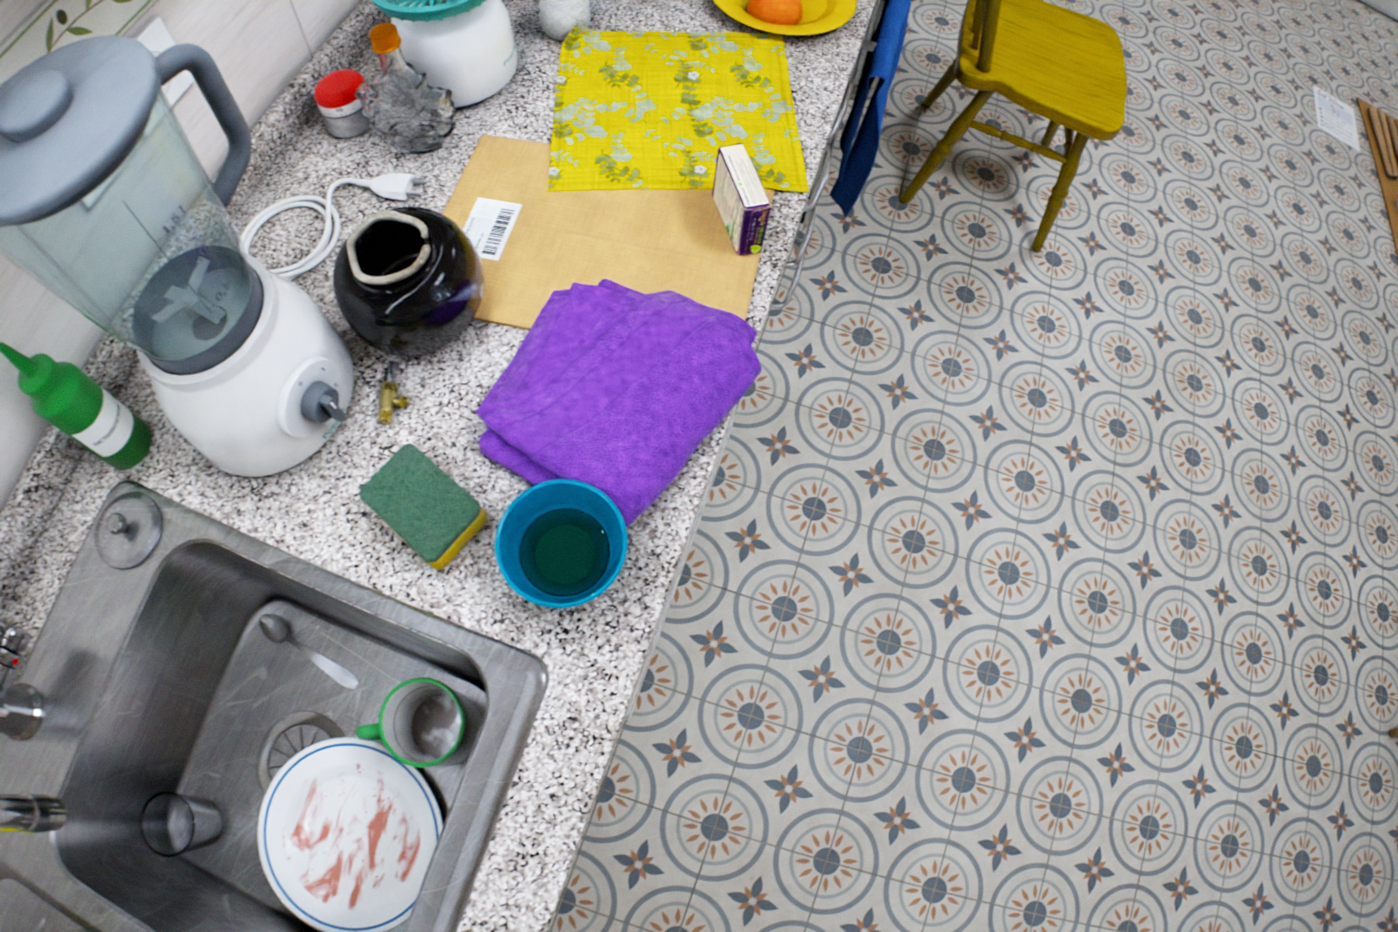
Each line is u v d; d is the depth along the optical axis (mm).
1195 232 2048
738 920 1323
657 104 861
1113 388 1811
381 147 820
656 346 696
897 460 1698
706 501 1503
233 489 656
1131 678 1535
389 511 626
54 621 590
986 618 1572
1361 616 1613
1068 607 1590
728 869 1359
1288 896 1350
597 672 619
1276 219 2114
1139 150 2164
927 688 1511
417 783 712
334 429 670
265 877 675
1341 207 2182
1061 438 1746
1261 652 1568
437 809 703
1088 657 1550
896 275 1891
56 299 586
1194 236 2041
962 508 1664
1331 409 1846
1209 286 1971
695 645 1521
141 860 611
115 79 362
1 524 574
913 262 1911
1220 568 1643
